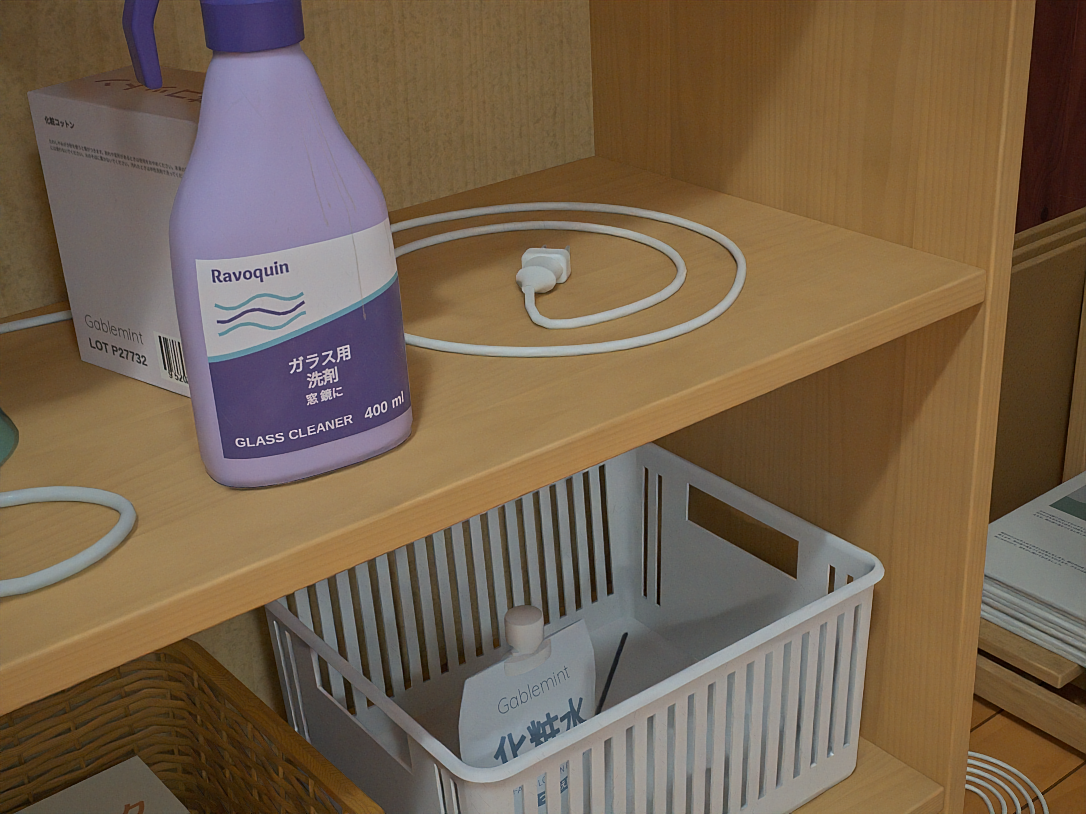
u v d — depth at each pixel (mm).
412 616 942
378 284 567
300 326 553
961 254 762
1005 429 1251
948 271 752
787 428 908
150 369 669
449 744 949
